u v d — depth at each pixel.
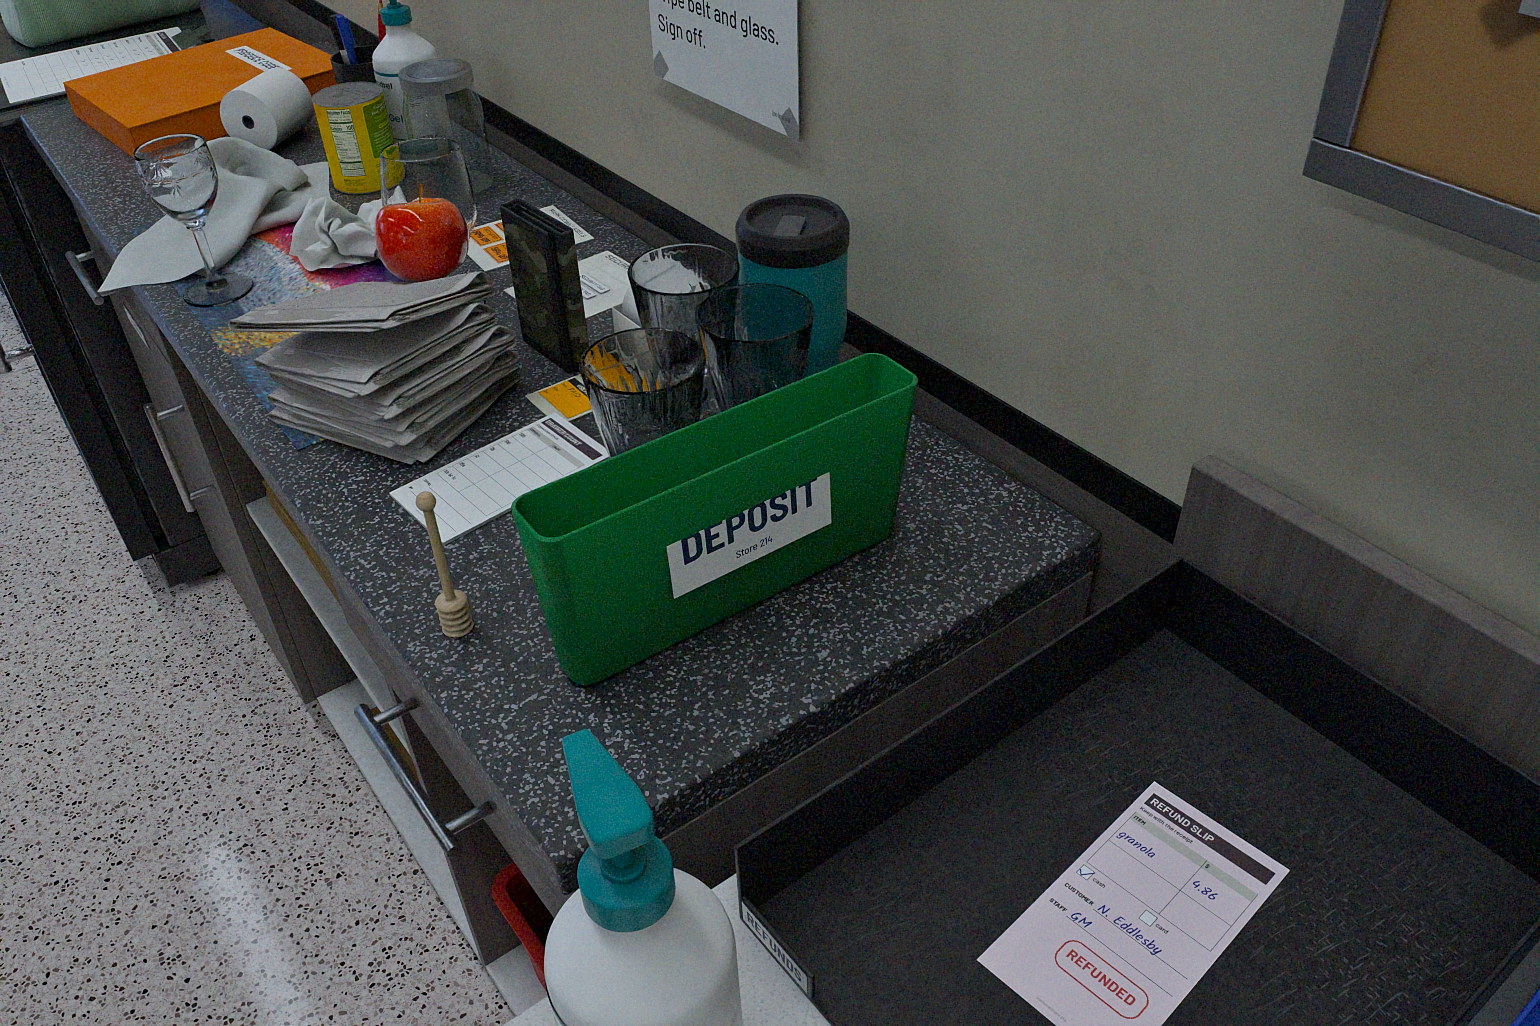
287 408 0.961
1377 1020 0.531
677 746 0.700
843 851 0.612
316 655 1.756
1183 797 0.632
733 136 1.028
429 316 0.942
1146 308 0.739
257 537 1.599
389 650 0.798
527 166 1.389
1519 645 0.579
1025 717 0.670
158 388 1.696
